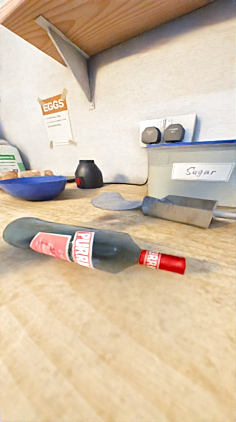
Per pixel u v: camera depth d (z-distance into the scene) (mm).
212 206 204
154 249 138
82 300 88
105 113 472
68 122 553
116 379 56
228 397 52
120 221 202
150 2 274
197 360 61
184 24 305
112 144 512
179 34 315
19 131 713
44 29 327
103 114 476
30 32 334
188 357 62
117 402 51
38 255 131
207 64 316
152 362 61
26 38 350
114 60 392
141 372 58
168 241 151
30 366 60
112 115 464
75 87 478
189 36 309
